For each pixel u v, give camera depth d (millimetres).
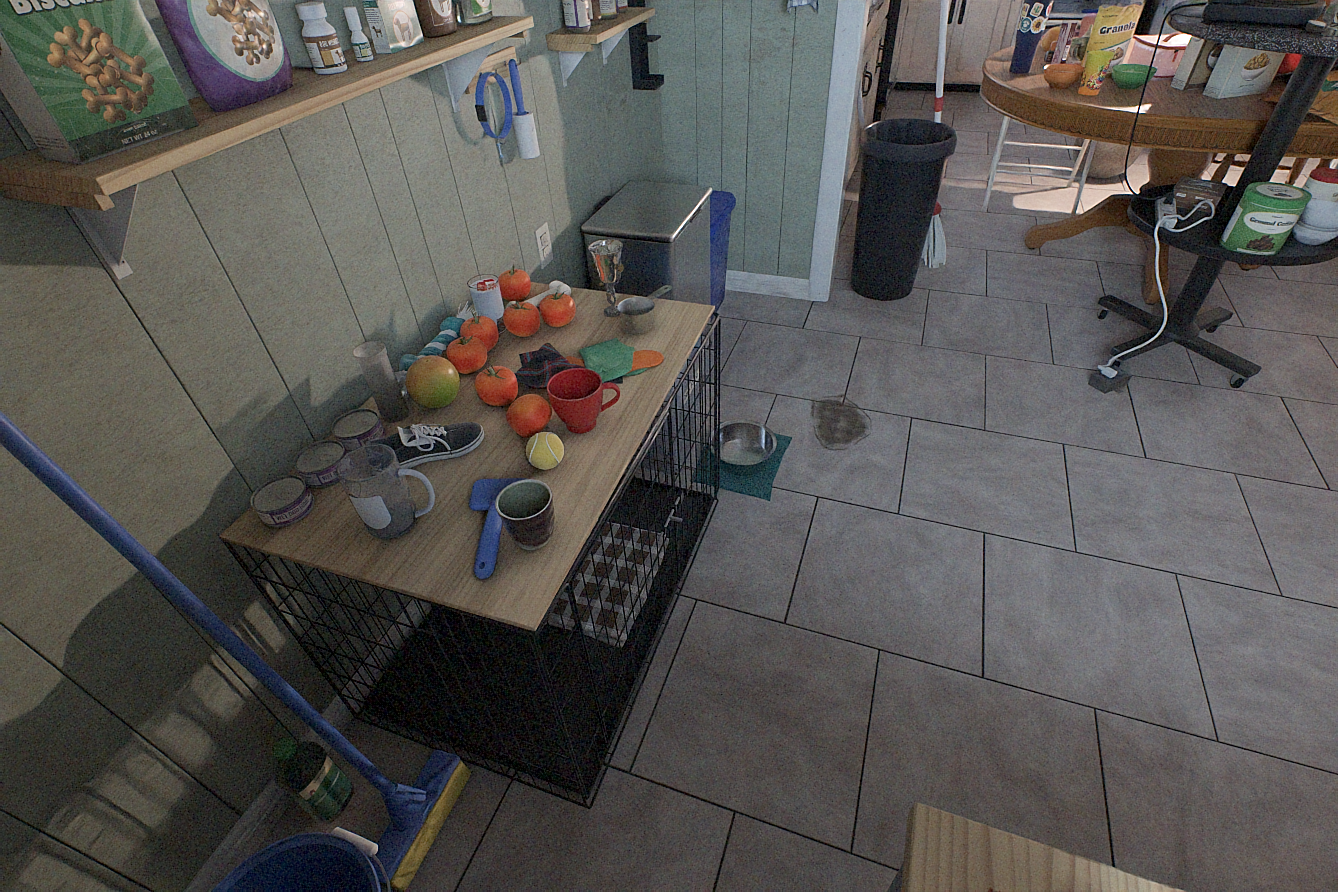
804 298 2854
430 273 1495
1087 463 2028
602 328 1509
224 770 1225
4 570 843
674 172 2708
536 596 958
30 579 872
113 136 752
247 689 1239
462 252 1588
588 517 1070
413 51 1130
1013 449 2091
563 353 1438
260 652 1250
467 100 1500
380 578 996
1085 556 1765
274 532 1077
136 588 1006
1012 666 1539
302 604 1326
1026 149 4132
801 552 1819
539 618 932
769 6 2225
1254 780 1330
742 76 2391
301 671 1358
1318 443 2047
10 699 877
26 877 938
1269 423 2126
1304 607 1620
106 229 855
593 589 1726
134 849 1086
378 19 1091
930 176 2459
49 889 971
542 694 1528
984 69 2687
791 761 1400
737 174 2624
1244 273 2852
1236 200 2055
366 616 1515
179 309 986
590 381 1235
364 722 1508
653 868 1262
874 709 1477
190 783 1162
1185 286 2272
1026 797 1326
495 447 1212
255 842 1313
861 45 2235
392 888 1223
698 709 1495
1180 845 1251
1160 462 2017
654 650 1607
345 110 1196
